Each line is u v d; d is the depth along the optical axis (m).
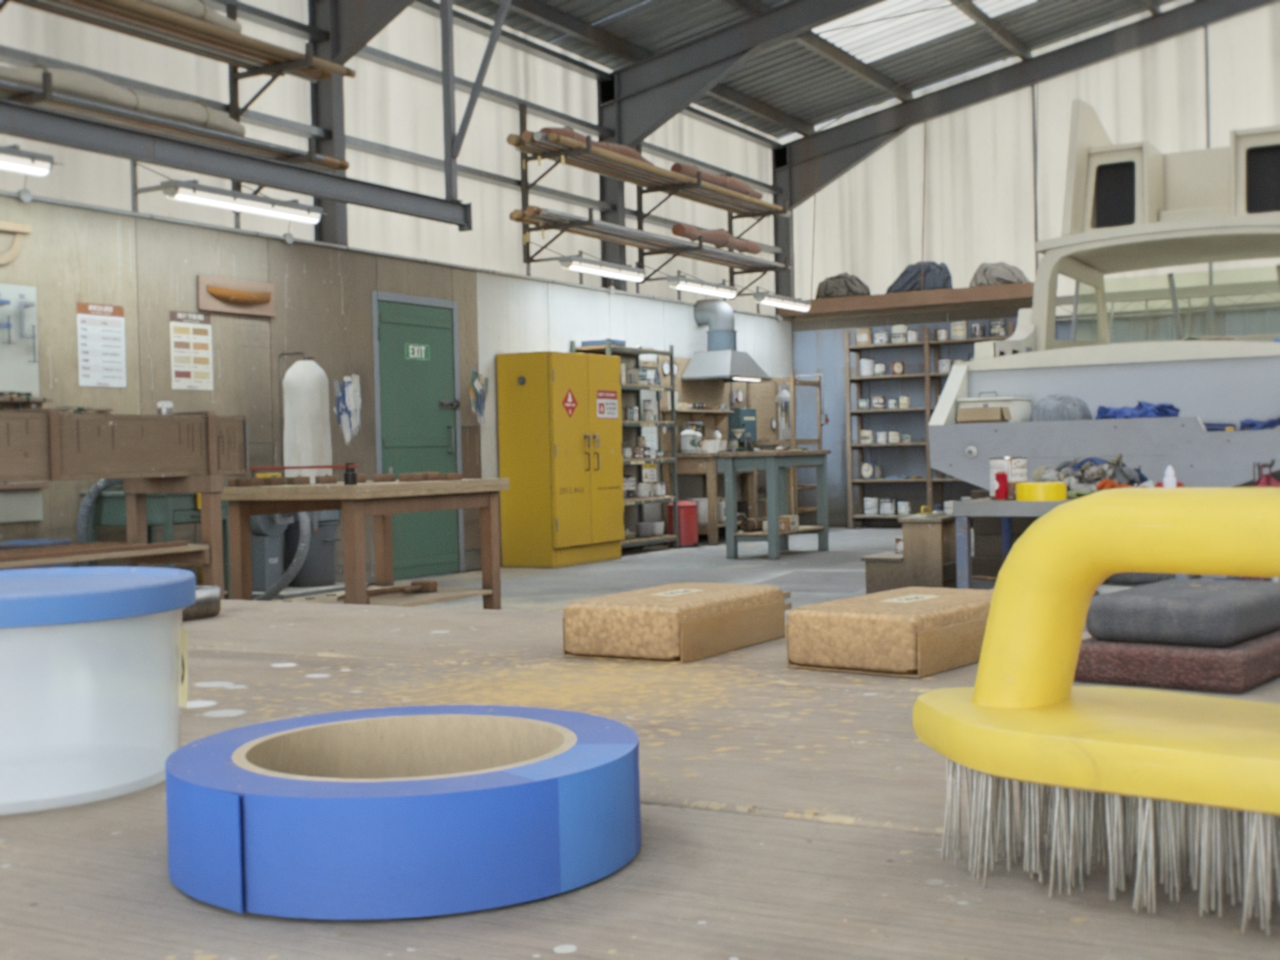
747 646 0.714
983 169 16.608
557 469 12.006
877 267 17.242
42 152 8.685
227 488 6.958
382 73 11.377
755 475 15.186
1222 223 9.821
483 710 0.407
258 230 10.219
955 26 15.061
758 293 15.684
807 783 0.423
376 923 0.307
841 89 16.369
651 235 13.533
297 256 10.208
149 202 9.383
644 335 14.410
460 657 0.703
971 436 8.308
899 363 16.551
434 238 11.926
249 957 0.288
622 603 0.678
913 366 16.767
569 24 12.826
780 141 17.798
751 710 0.544
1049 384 8.781
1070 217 10.429
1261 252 11.241
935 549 8.831
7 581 0.468
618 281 14.129
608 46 13.378
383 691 0.609
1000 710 0.326
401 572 11.143
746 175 16.980
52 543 7.821
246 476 9.760
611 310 13.872
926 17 14.633
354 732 0.395
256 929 0.305
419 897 0.307
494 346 12.225
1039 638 0.325
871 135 17.030
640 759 0.462
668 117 13.815
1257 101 15.191
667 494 14.613
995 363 8.925
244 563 7.002
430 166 11.737
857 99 16.851
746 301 16.973
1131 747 0.291
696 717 0.532
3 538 8.155
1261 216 9.702
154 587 0.427
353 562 6.645
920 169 16.951
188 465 6.207
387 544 7.914
